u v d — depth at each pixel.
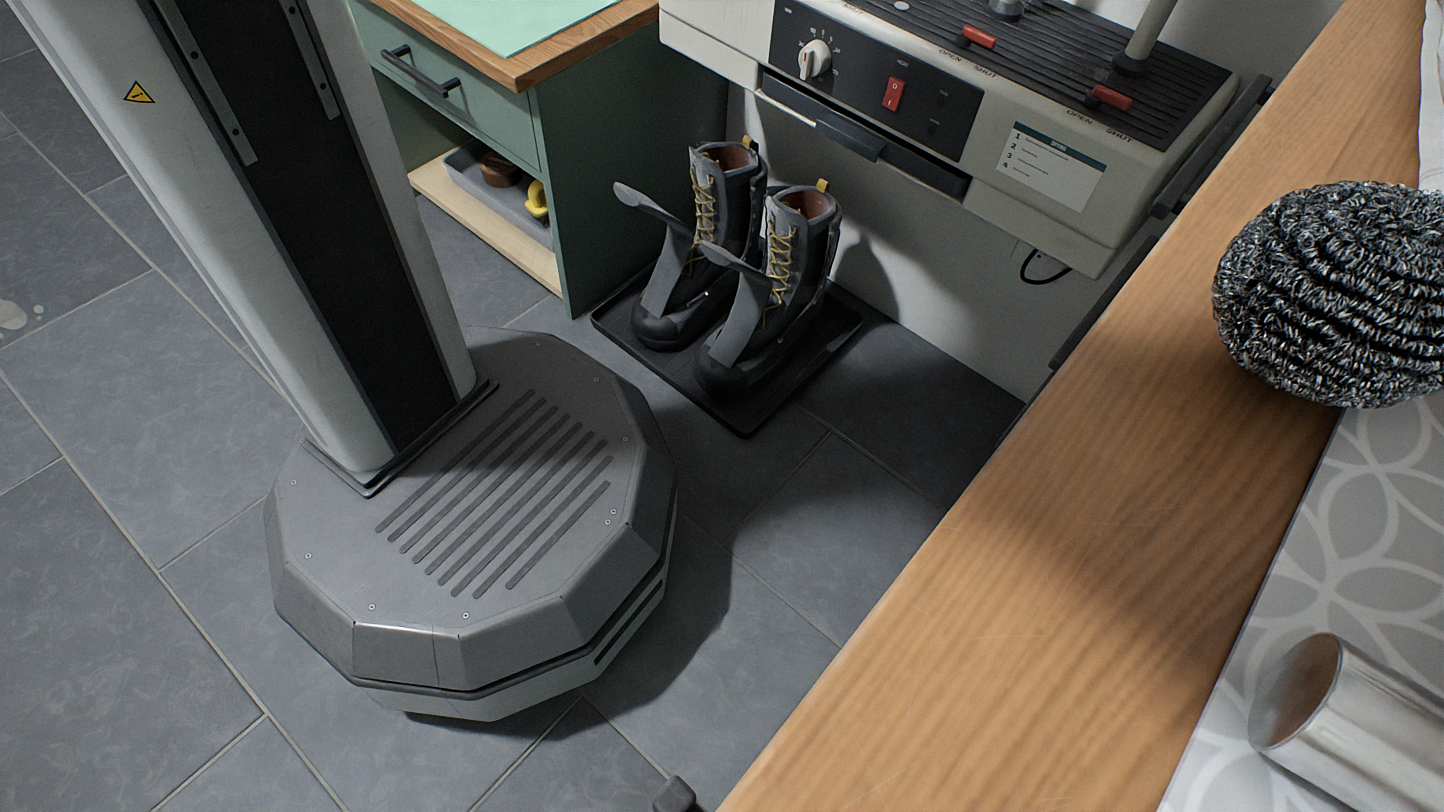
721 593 1.153
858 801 0.171
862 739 0.179
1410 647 0.195
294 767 0.989
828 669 0.189
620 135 1.240
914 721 0.182
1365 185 0.224
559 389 1.035
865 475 1.282
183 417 1.276
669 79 1.254
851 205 1.376
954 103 0.863
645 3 1.130
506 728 1.029
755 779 0.173
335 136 0.650
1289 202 0.227
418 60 1.219
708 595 1.150
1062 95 0.806
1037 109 0.807
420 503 0.928
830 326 1.460
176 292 1.428
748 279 1.224
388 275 0.780
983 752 0.179
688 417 1.330
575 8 1.103
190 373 1.327
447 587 0.871
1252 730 0.176
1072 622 0.198
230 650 1.067
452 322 0.906
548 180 1.175
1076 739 0.181
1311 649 0.173
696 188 1.279
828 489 1.263
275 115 0.598
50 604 1.089
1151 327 0.258
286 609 0.903
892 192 1.295
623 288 1.451
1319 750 0.158
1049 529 0.213
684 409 1.339
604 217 1.331
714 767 1.016
